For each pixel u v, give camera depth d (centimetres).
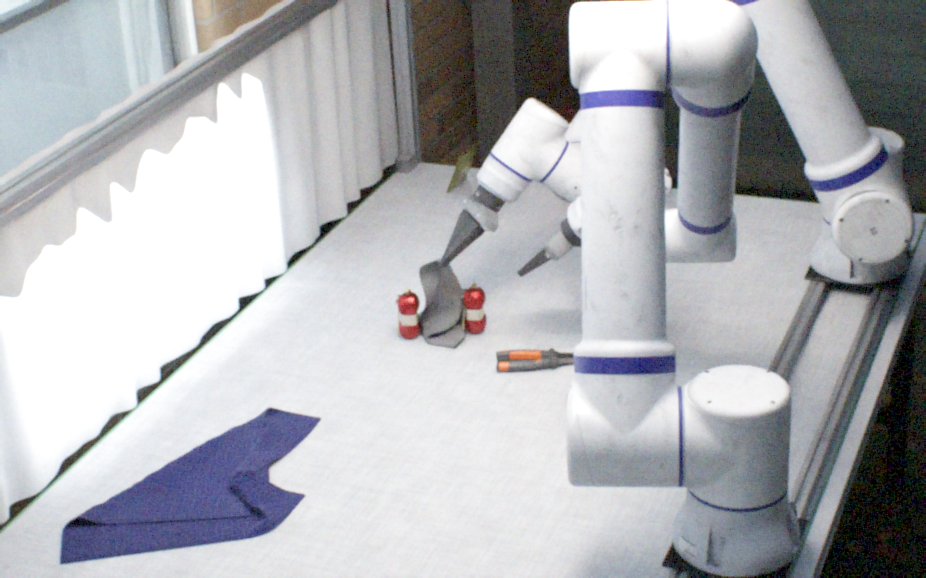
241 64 346.7
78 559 286.5
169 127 335.3
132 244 328.0
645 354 261.8
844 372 324.8
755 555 265.9
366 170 425.5
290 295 373.7
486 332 353.5
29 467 303.9
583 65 264.5
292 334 357.0
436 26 474.3
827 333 345.6
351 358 346.2
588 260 266.3
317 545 287.2
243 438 318.8
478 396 329.7
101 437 350.0
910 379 410.5
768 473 262.3
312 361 345.9
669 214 314.7
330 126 400.8
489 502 296.4
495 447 312.6
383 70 428.6
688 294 364.5
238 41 349.5
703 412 260.0
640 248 263.2
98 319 322.0
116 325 324.6
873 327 340.5
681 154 291.8
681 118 283.8
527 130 339.2
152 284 339.3
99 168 313.2
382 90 429.9
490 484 301.5
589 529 287.5
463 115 499.8
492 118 486.7
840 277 357.6
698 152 286.2
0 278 290.7
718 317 354.3
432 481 303.3
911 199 575.2
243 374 342.4
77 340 314.2
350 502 298.5
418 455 311.4
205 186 351.9
